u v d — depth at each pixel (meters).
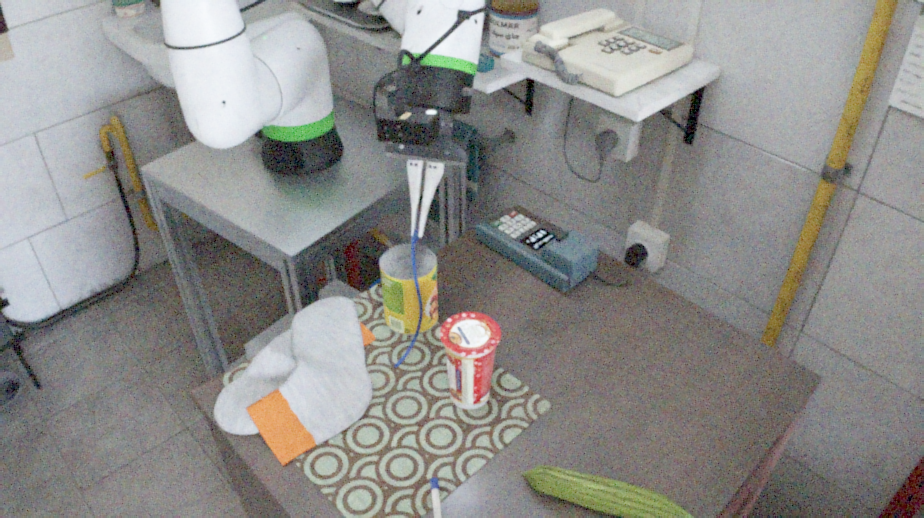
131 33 1.576
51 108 1.703
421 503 0.729
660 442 0.797
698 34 1.033
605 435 0.806
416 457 0.777
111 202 1.953
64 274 1.938
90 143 1.826
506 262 1.069
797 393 0.853
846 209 0.972
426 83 0.855
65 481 1.513
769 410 0.832
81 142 1.806
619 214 1.327
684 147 1.147
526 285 1.025
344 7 1.473
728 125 1.065
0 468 1.528
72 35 1.658
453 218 1.392
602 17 1.044
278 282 2.109
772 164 1.035
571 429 0.814
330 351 0.888
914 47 0.798
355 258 2.011
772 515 1.355
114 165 1.840
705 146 1.114
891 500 1.083
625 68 0.927
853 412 1.106
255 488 0.826
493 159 1.537
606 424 0.819
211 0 0.898
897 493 1.067
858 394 1.084
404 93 0.871
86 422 1.657
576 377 0.880
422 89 0.857
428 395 0.852
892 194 0.908
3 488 1.484
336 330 0.919
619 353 0.914
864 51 0.821
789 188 1.031
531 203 1.506
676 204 1.212
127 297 2.043
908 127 0.852
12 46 1.560
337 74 1.870
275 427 0.796
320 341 0.903
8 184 1.704
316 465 0.766
